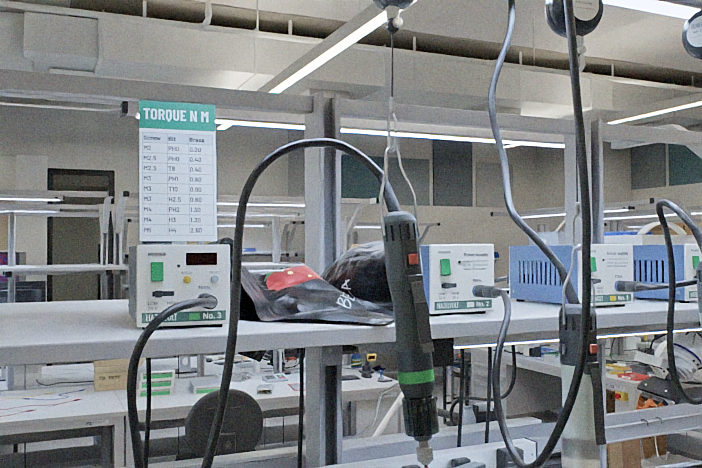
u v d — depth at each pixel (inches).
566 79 280.03
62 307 48.78
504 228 373.85
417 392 24.15
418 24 239.49
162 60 215.47
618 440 55.22
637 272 45.14
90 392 176.08
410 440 51.58
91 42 211.95
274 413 204.36
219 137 312.28
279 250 208.09
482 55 276.23
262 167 25.33
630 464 71.88
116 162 294.13
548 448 25.81
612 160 352.68
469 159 364.53
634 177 355.56
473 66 262.01
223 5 219.26
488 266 36.26
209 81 237.50
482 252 36.11
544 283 41.62
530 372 220.90
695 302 42.85
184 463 45.54
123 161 295.29
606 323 36.07
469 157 364.56
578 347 25.51
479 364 228.71
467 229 364.32
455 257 35.38
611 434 55.25
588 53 275.26
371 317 31.25
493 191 370.19
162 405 161.17
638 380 171.80
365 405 305.58
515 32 248.62
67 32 209.22
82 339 26.45
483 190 367.63
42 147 282.53
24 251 278.95
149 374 41.76
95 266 177.79
